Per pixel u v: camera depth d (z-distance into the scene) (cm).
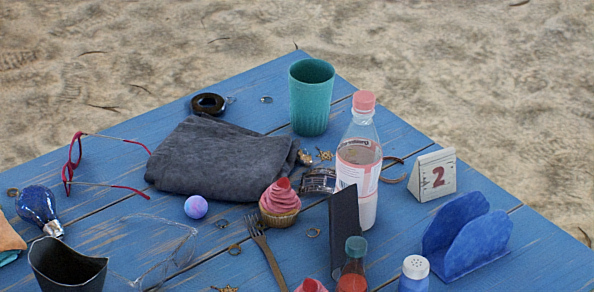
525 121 323.0
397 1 375.8
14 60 341.0
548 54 353.0
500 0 378.5
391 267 164.7
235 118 193.1
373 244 168.6
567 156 310.4
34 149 306.2
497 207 176.4
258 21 363.4
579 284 163.0
